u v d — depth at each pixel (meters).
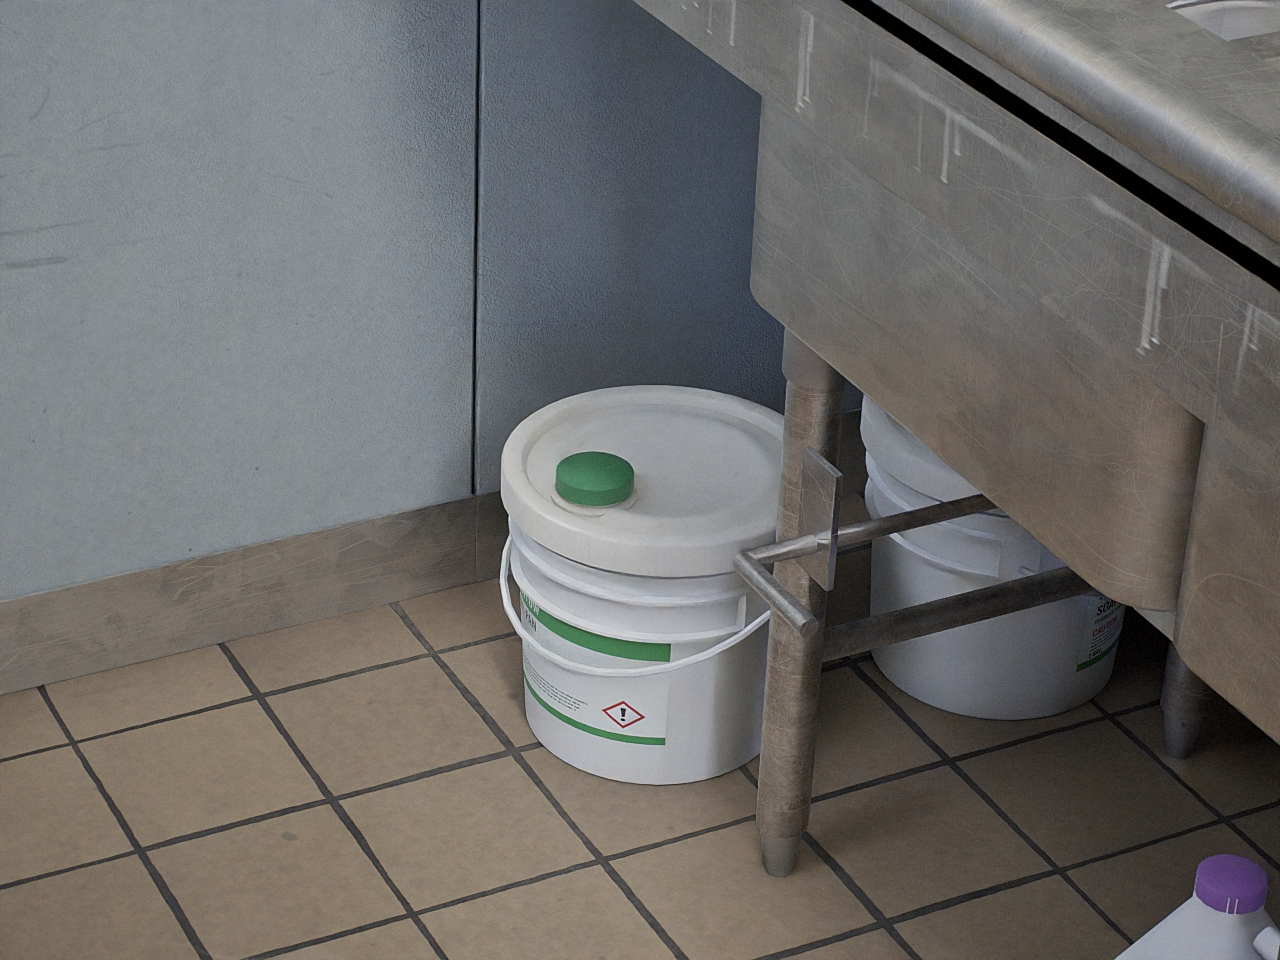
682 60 2.526
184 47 2.306
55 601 2.481
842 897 2.308
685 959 2.237
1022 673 2.495
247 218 2.401
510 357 2.586
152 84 2.308
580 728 2.413
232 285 2.424
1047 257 1.503
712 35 1.771
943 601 2.283
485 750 2.458
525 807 2.393
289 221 2.421
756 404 2.480
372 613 2.629
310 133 2.392
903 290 1.886
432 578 2.653
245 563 2.552
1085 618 2.485
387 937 2.246
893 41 1.592
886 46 1.599
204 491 2.503
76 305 2.366
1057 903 2.312
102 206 2.336
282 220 2.417
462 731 2.480
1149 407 1.682
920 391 1.892
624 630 2.343
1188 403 1.421
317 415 2.521
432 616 2.628
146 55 2.294
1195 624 1.676
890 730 2.505
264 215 2.407
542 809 2.391
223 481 2.508
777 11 1.696
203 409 2.466
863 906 2.300
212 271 2.409
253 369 2.470
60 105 2.280
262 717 2.486
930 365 1.875
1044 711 2.524
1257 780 2.463
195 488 2.498
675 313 2.647
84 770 2.413
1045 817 2.408
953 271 1.828
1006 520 2.405
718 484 2.380
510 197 2.509
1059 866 2.353
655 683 2.367
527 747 2.464
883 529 1.932
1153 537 1.719
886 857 2.354
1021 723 2.521
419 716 2.496
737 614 2.350
